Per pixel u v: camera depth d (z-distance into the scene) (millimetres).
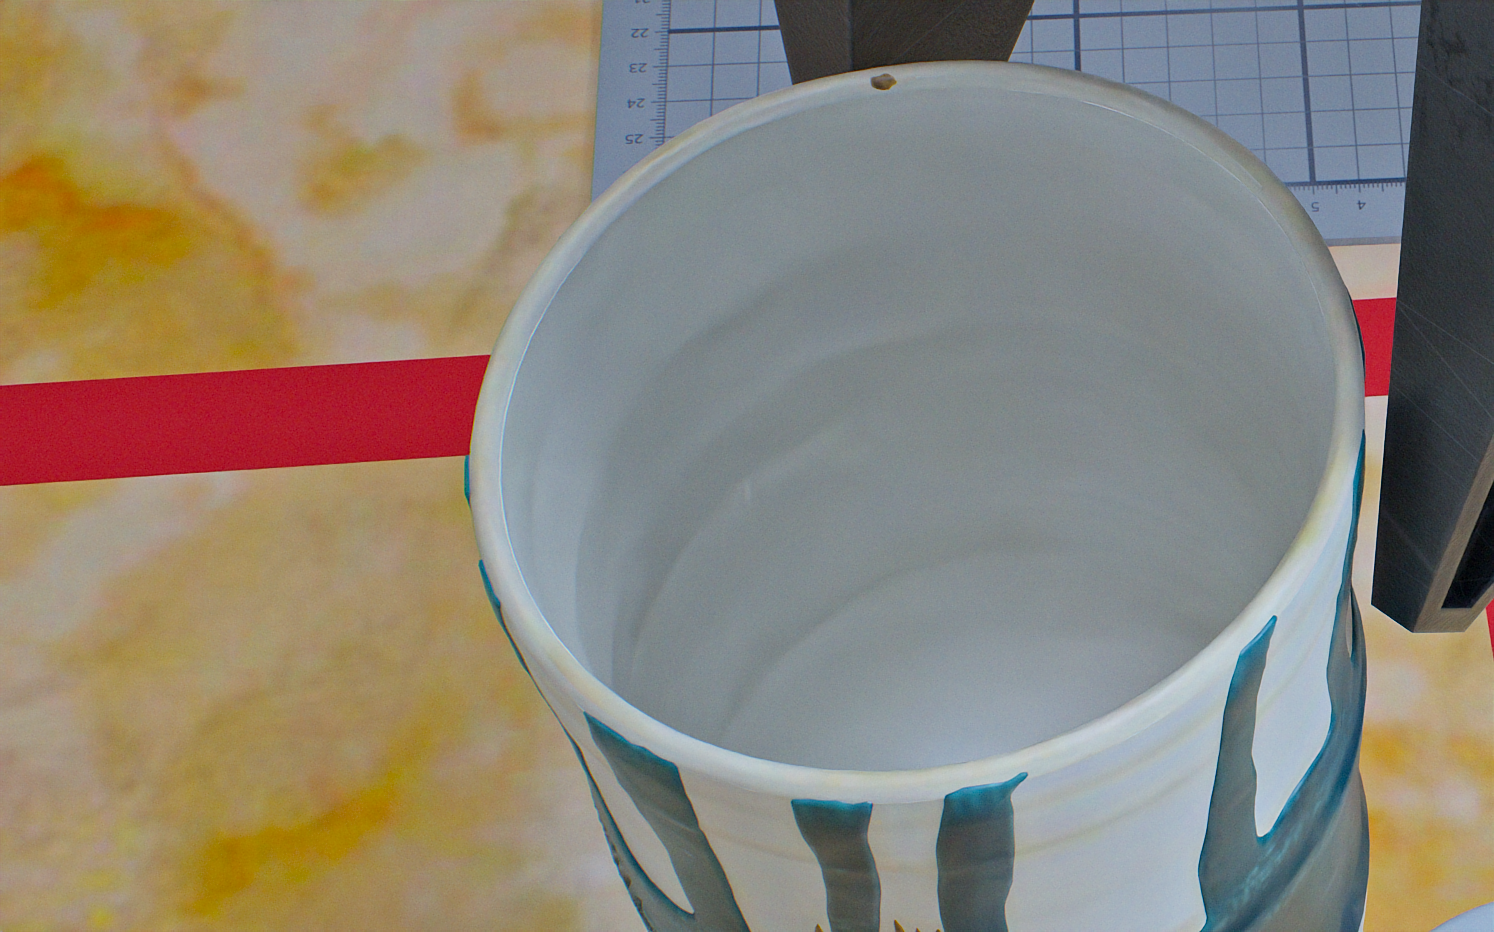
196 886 806
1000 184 408
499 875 810
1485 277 357
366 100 926
